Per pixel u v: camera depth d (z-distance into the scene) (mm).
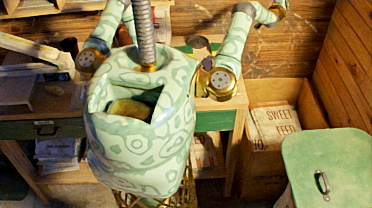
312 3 1521
